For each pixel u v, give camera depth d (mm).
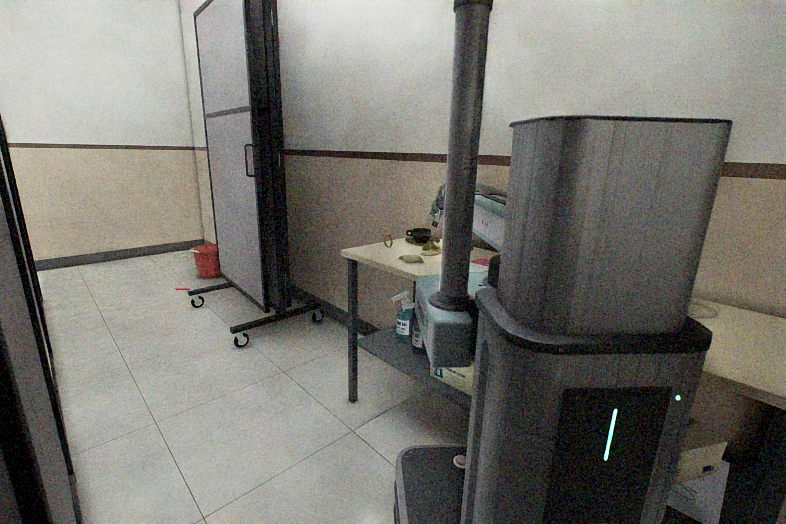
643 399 514
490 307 593
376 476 1411
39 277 3401
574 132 447
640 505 563
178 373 2019
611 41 1226
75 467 1420
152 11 3749
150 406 1760
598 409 513
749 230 1062
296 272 3003
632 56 1192
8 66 3177
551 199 475
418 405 1809
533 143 491
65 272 3548
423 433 1631
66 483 1125
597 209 467
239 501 1299
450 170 648
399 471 1096
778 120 988
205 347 2285
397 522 1043
